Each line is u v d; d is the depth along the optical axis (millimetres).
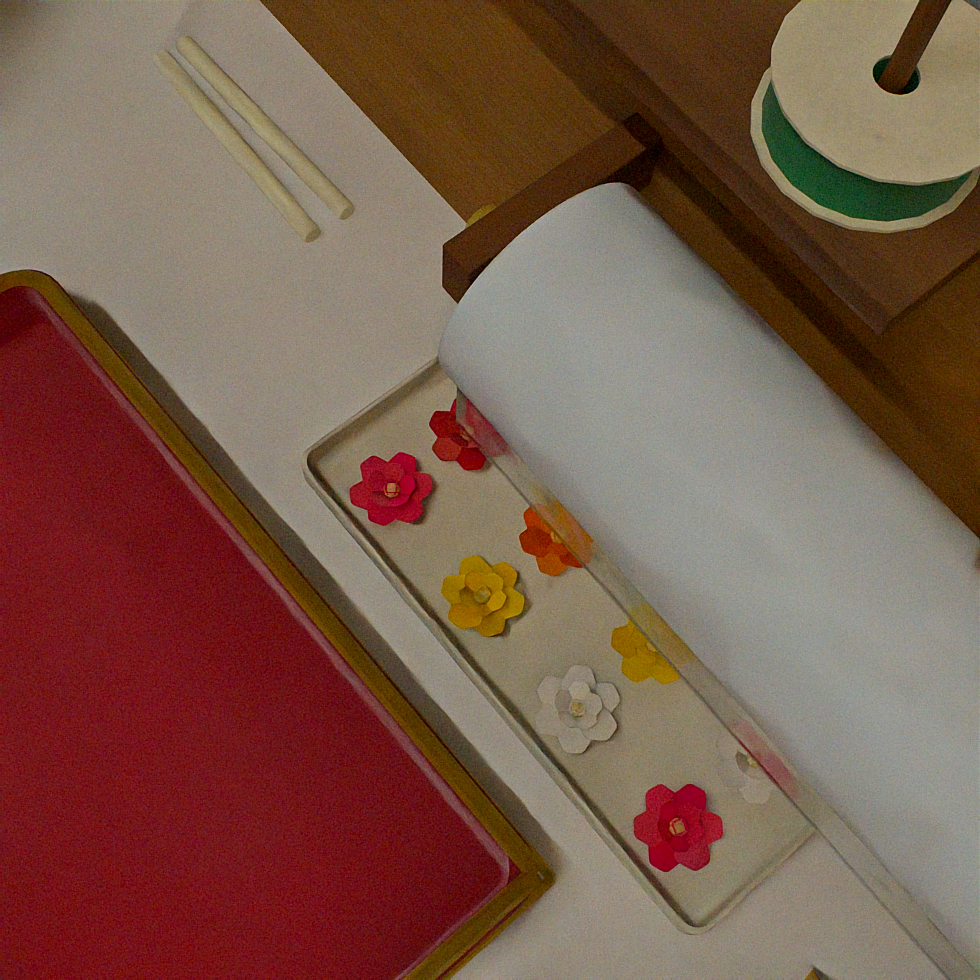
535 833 599
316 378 675
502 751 612
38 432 648
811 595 402
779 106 363
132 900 572
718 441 414
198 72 735
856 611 398
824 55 361
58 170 712
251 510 648
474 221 487
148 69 738
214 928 570
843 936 590
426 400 671
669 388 420
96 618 616
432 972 529
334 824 588
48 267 690
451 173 684
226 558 630
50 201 704
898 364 460
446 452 652
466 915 573
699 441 415
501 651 626
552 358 432
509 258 437
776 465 410
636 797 604
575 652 628
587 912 588
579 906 589
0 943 563
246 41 749
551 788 607
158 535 632
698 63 390
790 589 404
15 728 596
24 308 653
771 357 431
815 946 588
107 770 592
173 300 687
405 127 697
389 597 636
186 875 577
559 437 438
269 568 593
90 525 632
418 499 642
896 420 484
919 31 338
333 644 579
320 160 723
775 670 412
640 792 605
